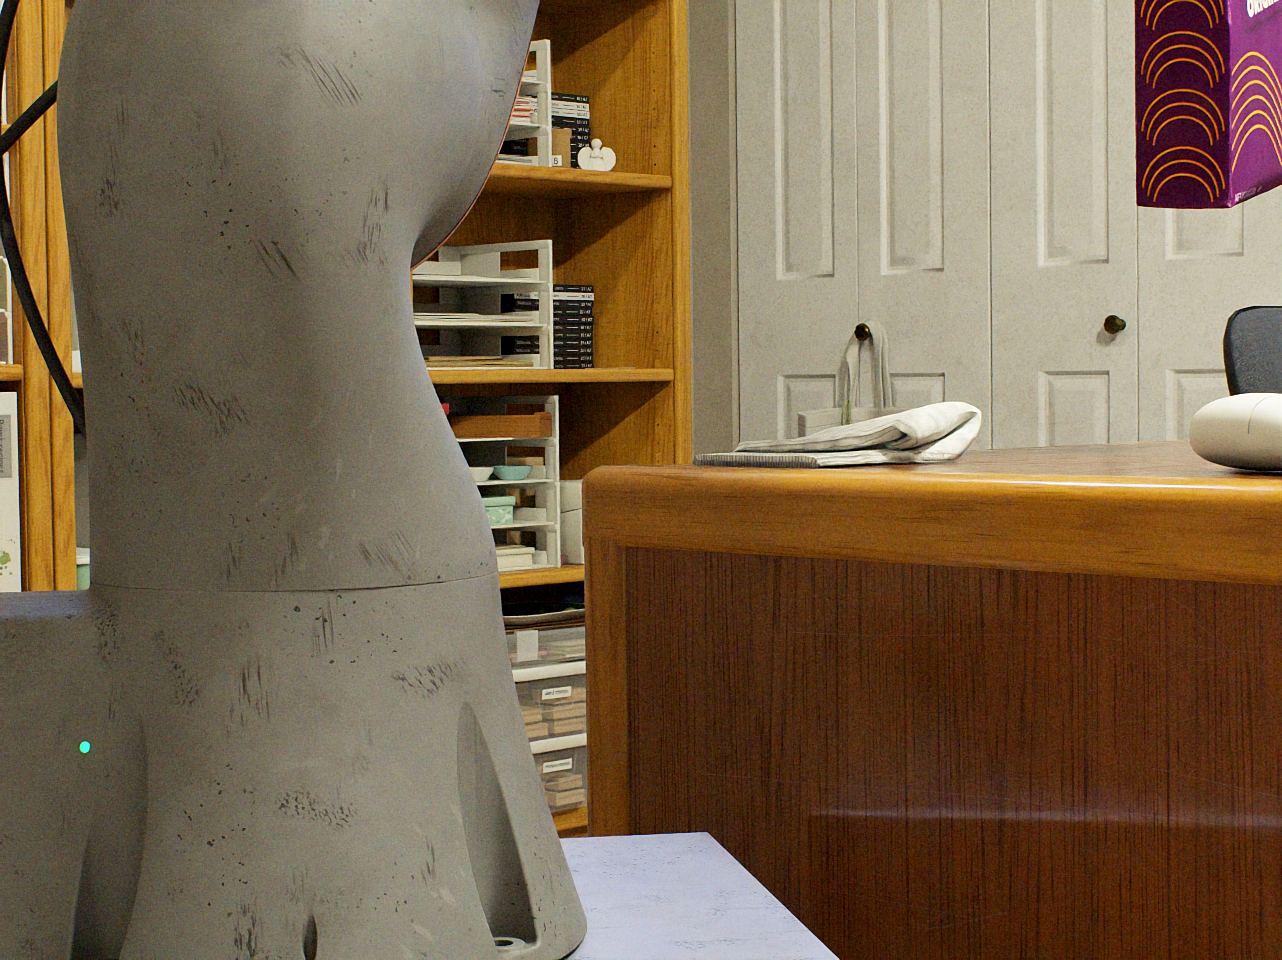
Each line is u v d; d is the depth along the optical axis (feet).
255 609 2.964
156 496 2.985
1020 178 12.963
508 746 3.150
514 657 12.150
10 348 10.292
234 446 2.937
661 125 13.127
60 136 2.995
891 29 13.587
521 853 3.102
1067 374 12.816
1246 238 11.974
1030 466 4.194
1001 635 3.730
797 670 4.042
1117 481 3.585
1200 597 3.467
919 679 3.852
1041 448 5.254
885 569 3.894
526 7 3.275
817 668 4.009
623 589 4.349
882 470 4.006
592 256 13.565
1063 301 12.791
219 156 2.849
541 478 12.781
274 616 2.965
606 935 3.276
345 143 2.898
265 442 2.936
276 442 2.937
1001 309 13.089
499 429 12.501
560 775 12.497
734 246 14.511
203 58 2.849
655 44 13.136
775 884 4.098
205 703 2.964
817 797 4.020
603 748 4.385
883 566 3.897
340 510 2.971
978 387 13.223
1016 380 13.035
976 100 13.157
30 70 10.186
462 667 3.087
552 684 12.794
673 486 4.229
